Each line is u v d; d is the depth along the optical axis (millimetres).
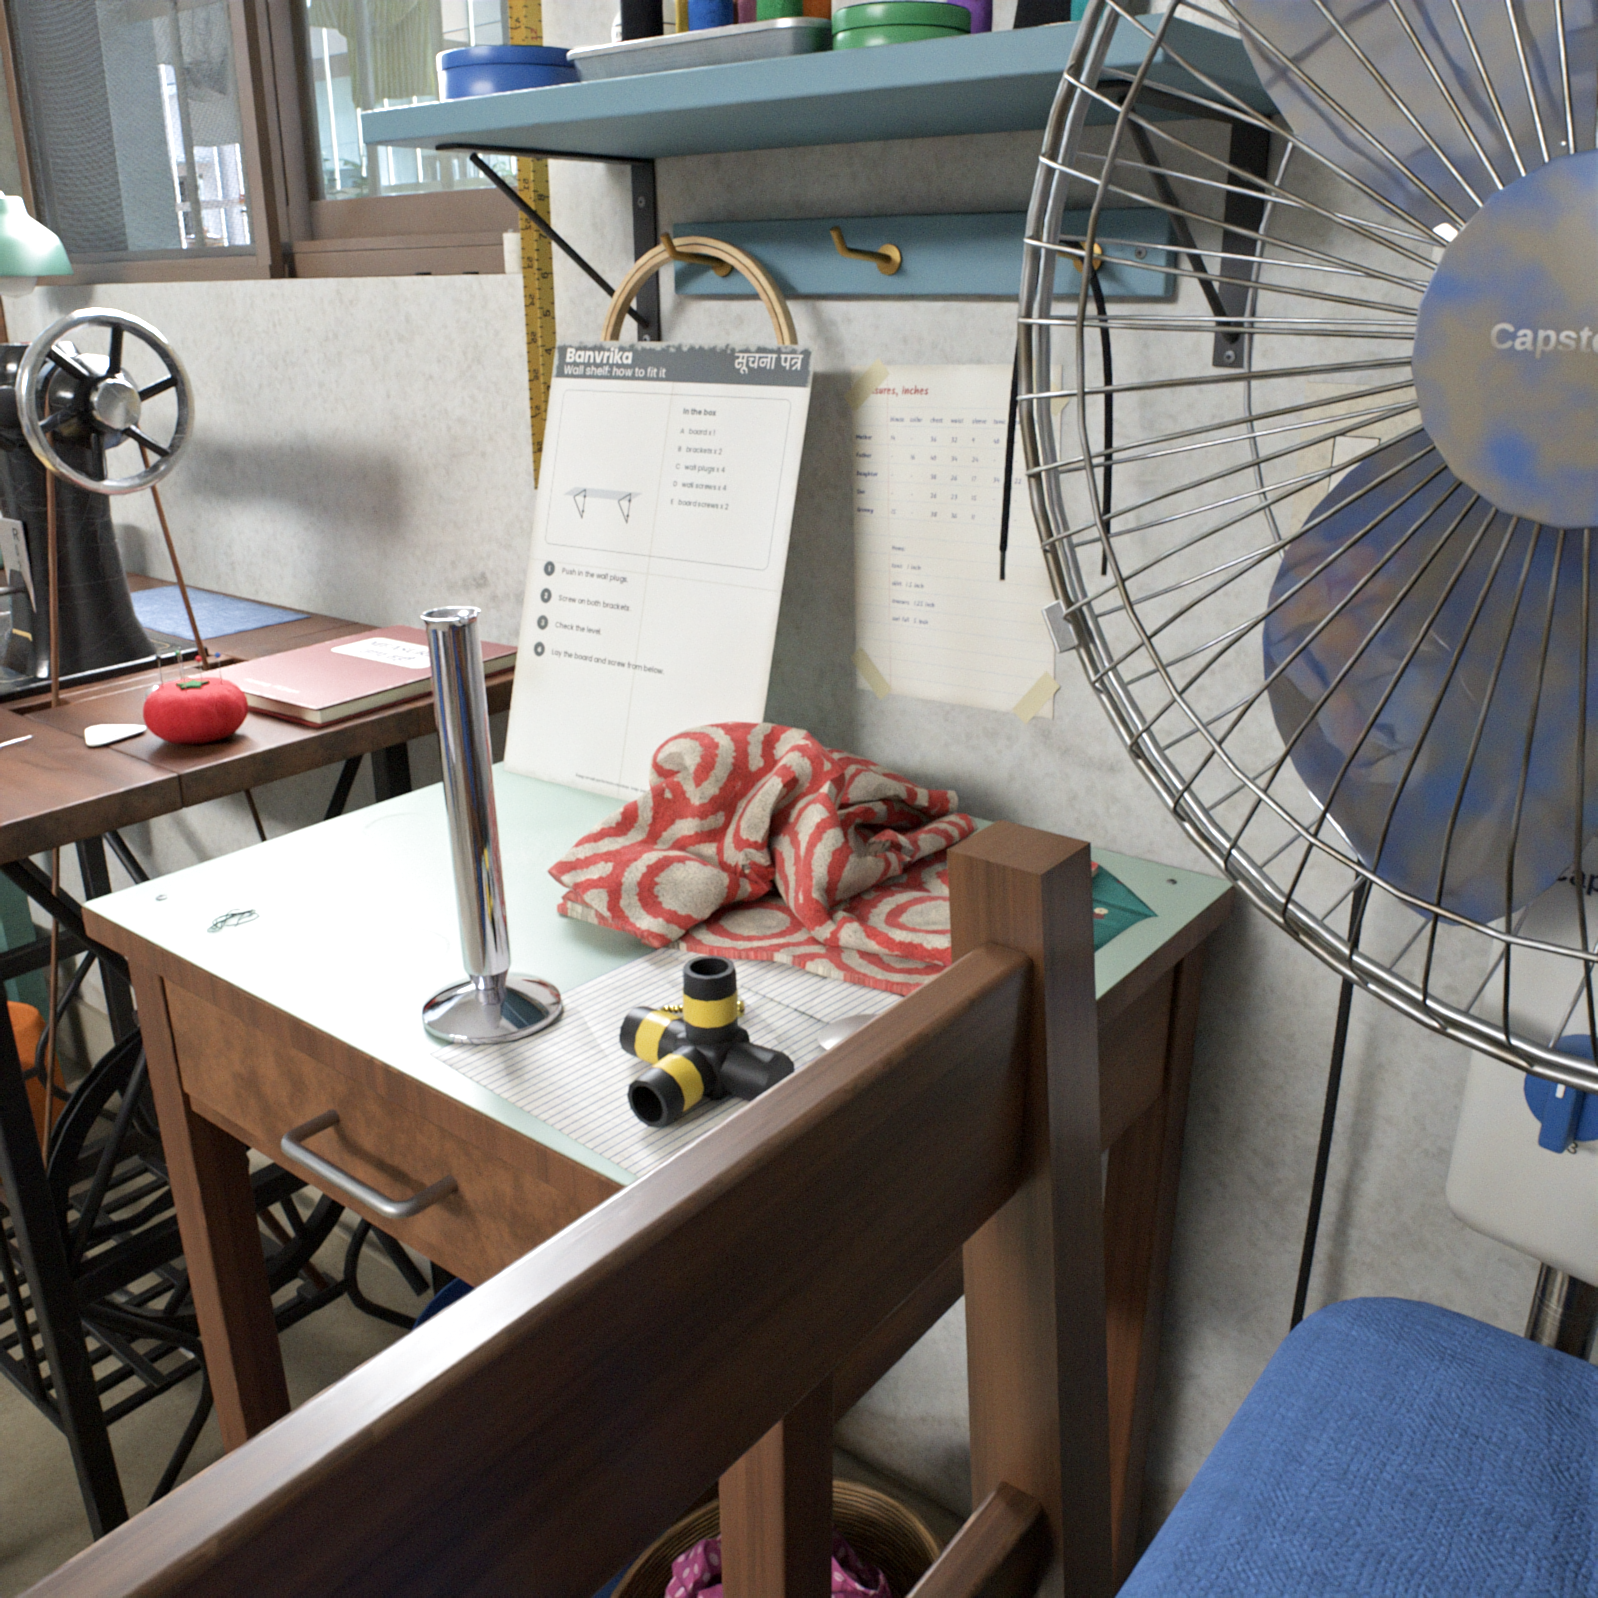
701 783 772
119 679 1078
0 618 1248
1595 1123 463
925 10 620
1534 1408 252
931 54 587
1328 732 766
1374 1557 221
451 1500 231
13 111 1511
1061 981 376
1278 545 393
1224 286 730
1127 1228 867
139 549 1507
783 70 633
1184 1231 914
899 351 865
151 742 928
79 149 1461
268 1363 896
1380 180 673
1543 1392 255
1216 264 733
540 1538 253
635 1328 262
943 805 850
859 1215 322
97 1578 189
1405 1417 250
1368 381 703
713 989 575
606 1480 265
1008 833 387
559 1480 253
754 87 645
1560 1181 495
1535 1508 229
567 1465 254
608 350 932
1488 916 739
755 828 756
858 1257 326
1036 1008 372
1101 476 806
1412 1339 270
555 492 960
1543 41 616
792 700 996
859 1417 1167
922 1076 332
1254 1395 260
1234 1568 221
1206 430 401
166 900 786
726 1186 277
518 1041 638
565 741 960
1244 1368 914
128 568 1534
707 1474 293
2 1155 987
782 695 1001
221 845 1574
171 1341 1131
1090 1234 408
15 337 1554
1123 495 801
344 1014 663
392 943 734
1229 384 747
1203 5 625
